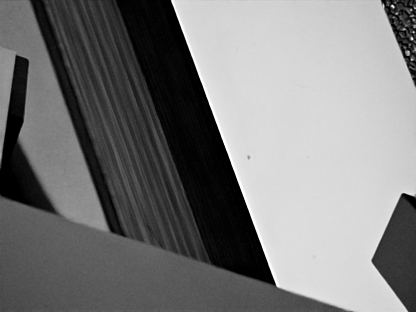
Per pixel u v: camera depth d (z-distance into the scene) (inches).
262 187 11.23
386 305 10.58
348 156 10.72
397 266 5.99
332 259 10.85
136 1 17.11
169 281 1.98
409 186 10.41
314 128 10.90
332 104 10.79
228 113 11.40
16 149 12.90
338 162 10.78
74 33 13.02
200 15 11.53
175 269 2.05
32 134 12.77
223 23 11.39
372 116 10.58
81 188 12.43
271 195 11.18
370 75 10.57
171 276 2.00
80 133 12.46
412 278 5.76
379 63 10.52
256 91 11.22
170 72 17.11
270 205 11.19
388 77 10.48
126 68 13.63
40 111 12.69
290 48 11.00
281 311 2.06
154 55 16.92
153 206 12.95
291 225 11.07
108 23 13.69
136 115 13.40
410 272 5.81
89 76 12.93
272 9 11.09
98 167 12.47
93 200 12.35
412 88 10.36
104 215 12.29
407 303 5.72
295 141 11.01
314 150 10.91
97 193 12.33
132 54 13.86
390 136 10.49
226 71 11.39
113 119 12.98
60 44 12.77
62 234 1.99
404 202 6.18
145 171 13.10
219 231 16.48
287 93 11.04
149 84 16.49
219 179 17.05
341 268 10.81
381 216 10.57
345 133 10.73
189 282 2.01
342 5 10.69
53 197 12.64
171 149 16.29
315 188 10.92
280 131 11.10
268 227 11.21
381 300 10.60
